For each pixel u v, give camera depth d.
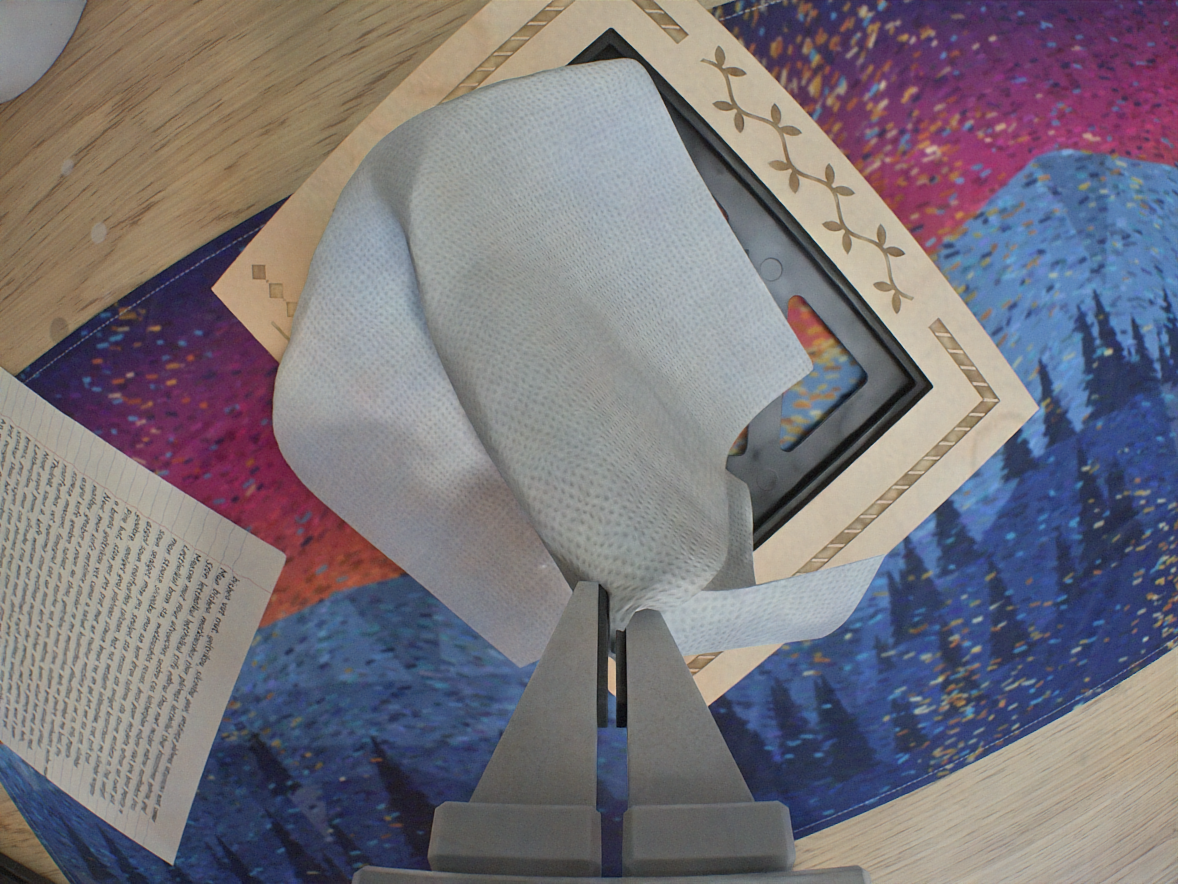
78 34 0.275
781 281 0.292
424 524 0.298
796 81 0.283
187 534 0.322
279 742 0.344
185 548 0.324
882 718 0.338
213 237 0.297
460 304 0.211
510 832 0.113
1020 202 0.291
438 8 0.278
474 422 0.206
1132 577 0.324
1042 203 0.290
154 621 0.332
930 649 0.331
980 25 0.275
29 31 0.244
